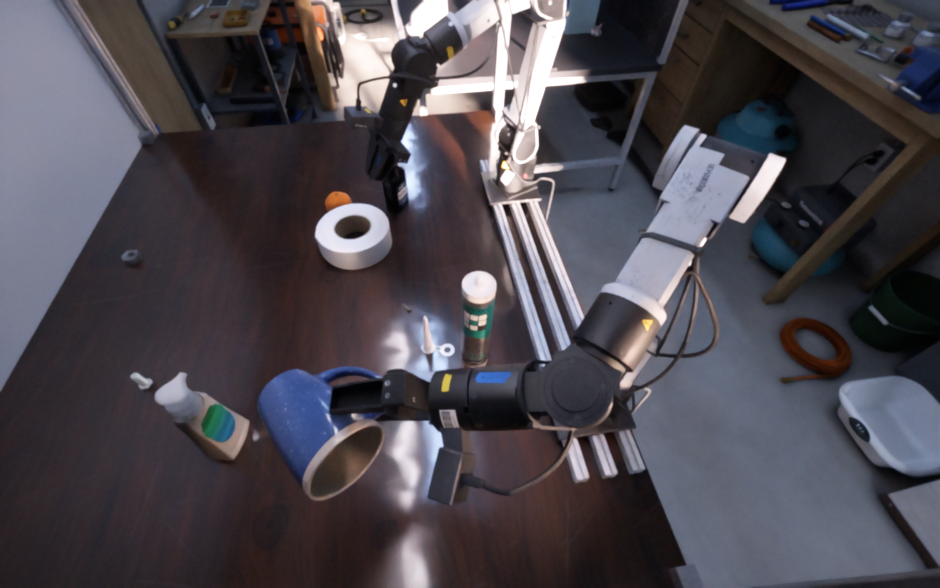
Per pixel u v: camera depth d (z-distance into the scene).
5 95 0.778
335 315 0.812
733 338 1.810
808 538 1.339
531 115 0.871
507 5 0.686
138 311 0.812
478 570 0.557
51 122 0.873
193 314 0.809
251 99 2.108
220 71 2.344
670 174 0.390
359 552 0.568
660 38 1.863
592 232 2.214
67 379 0.721
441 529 0.586
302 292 0.846
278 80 2.226
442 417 0.359
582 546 0.575
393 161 0.785
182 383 0.532
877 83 1.340
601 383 0.318
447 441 0.359
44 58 0.874
